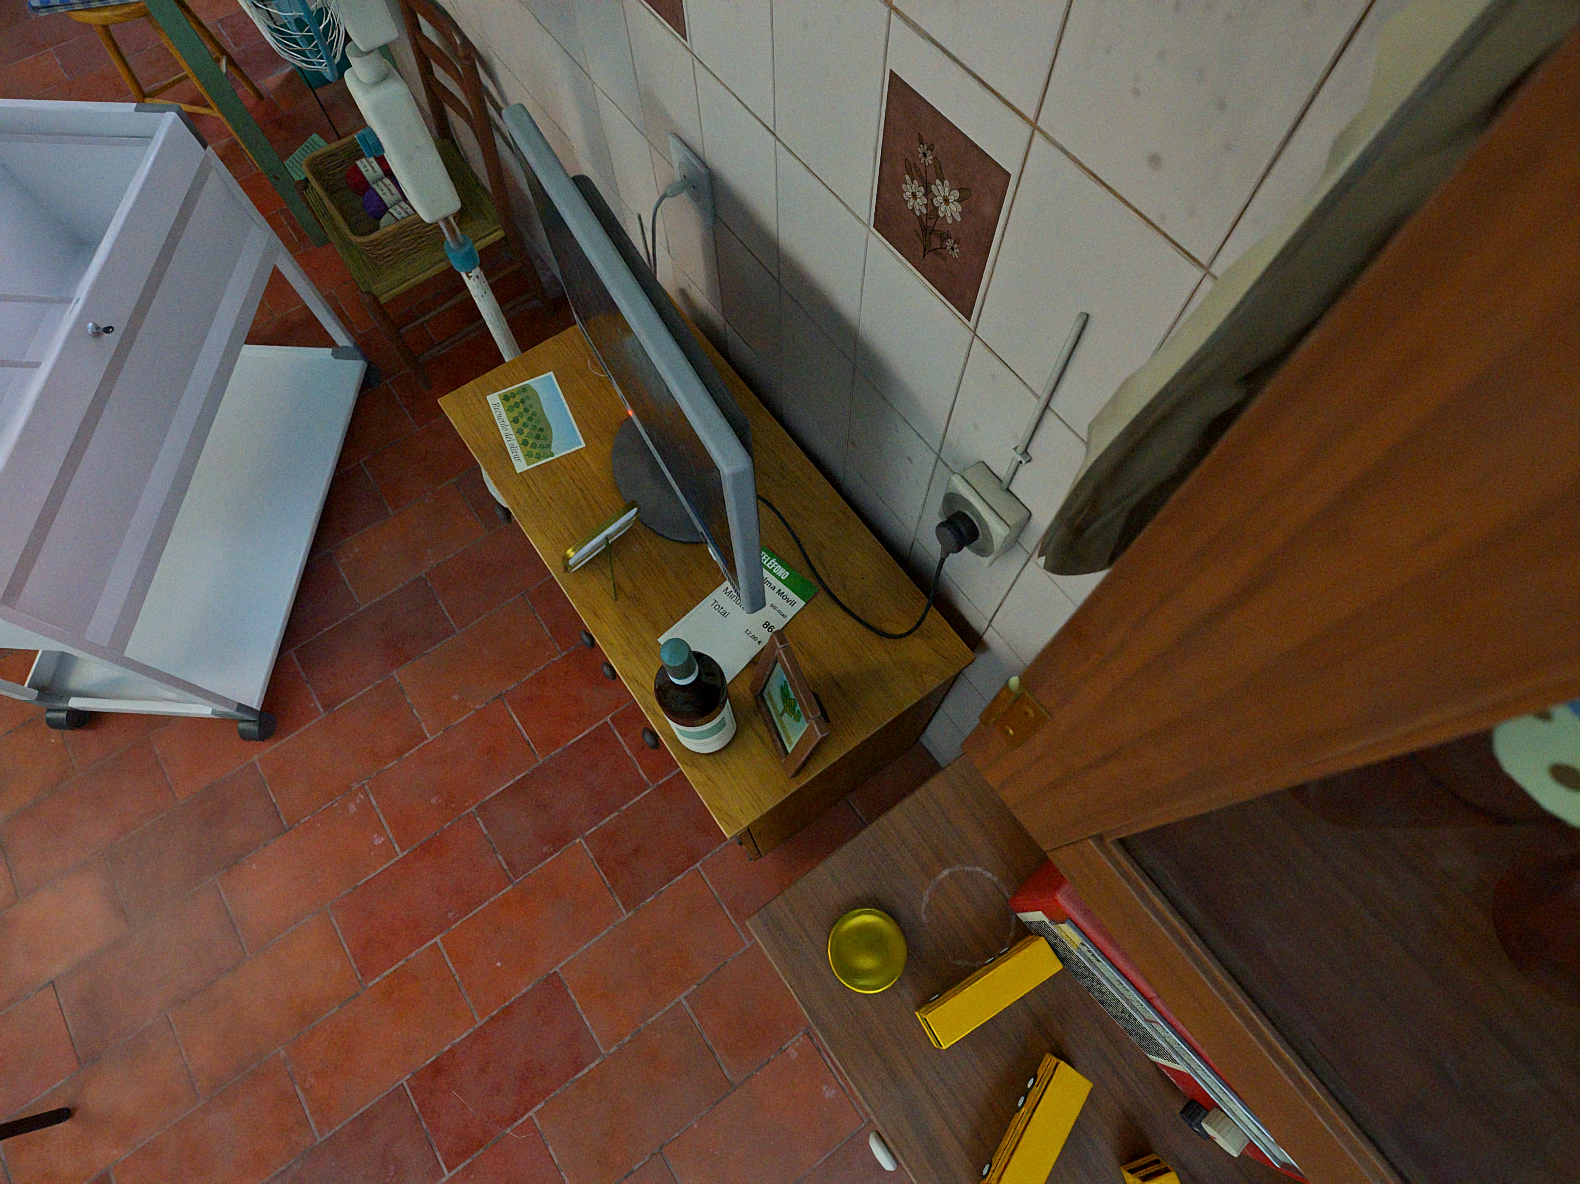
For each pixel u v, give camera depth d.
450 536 1.864
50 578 1.196
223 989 1.512
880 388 0.943
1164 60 0.443
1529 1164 0.314
